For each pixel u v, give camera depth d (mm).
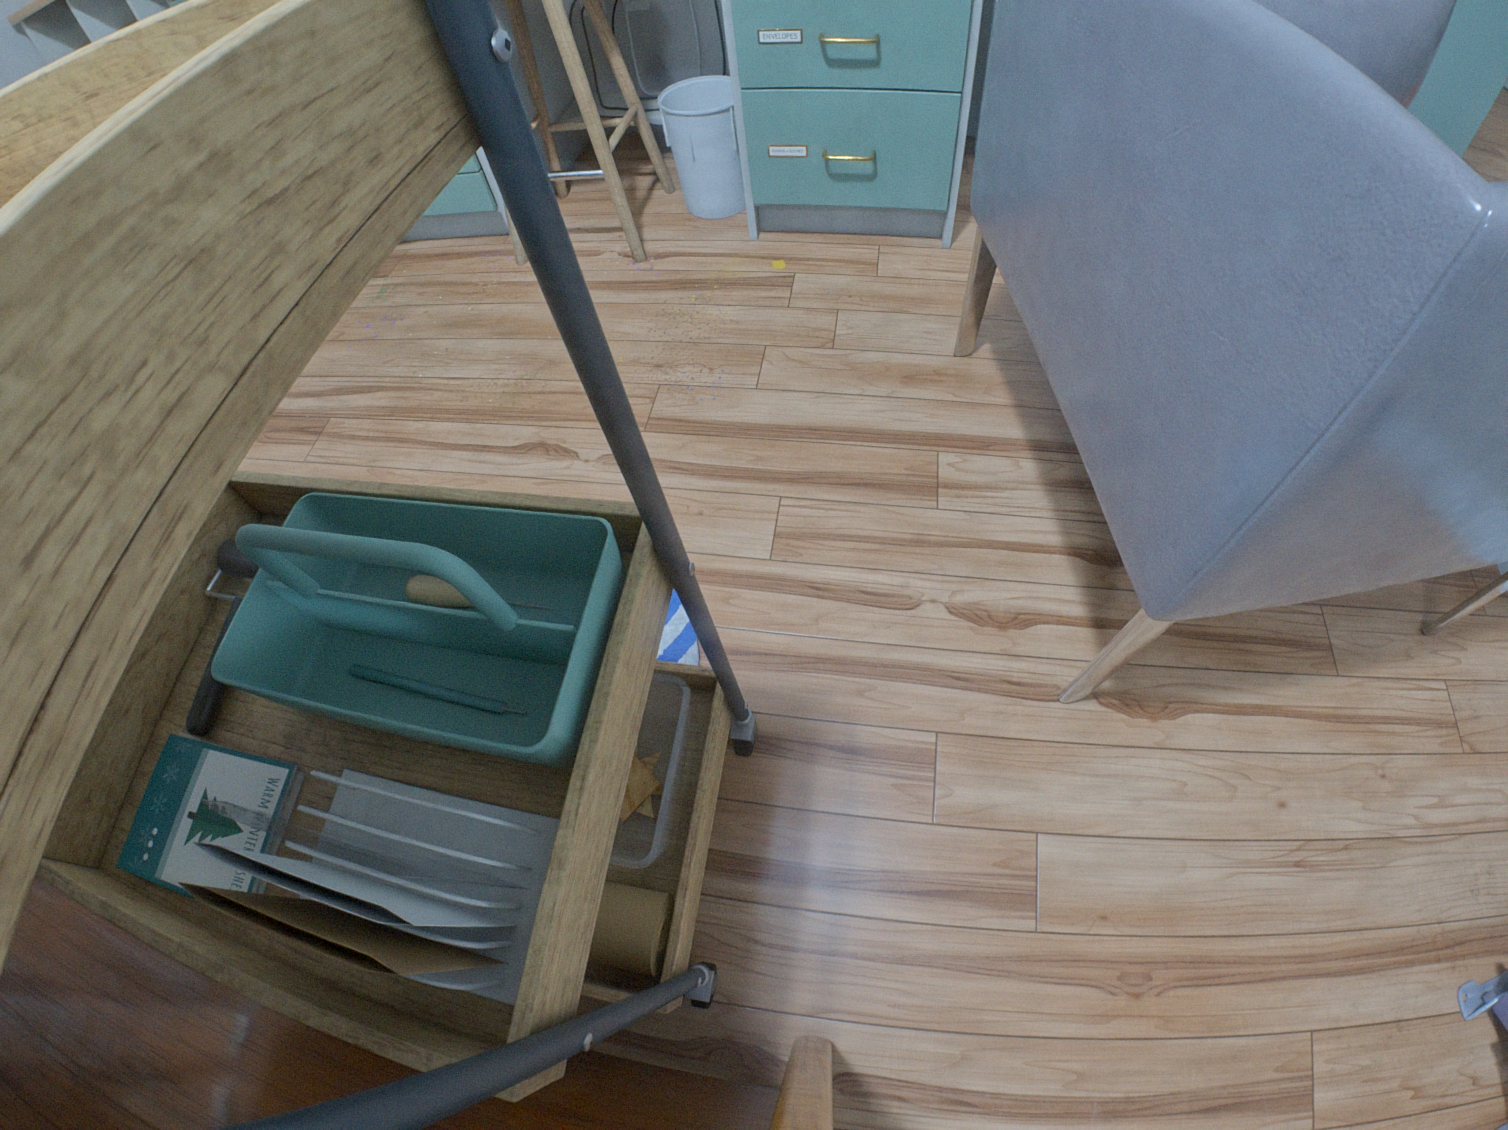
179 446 109
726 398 1146
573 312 250
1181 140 404
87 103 194
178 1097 241
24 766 78
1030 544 947
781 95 1105
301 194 130
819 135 1163
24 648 79
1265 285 350
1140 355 505
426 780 393
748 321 1256
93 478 91
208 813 374
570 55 1057
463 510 415
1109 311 546
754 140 1188
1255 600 520
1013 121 690
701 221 1467
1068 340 645
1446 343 260
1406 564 492
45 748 82
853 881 719
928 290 1278
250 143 113
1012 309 1234
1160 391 483
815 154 1197
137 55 179
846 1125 577
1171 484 485
